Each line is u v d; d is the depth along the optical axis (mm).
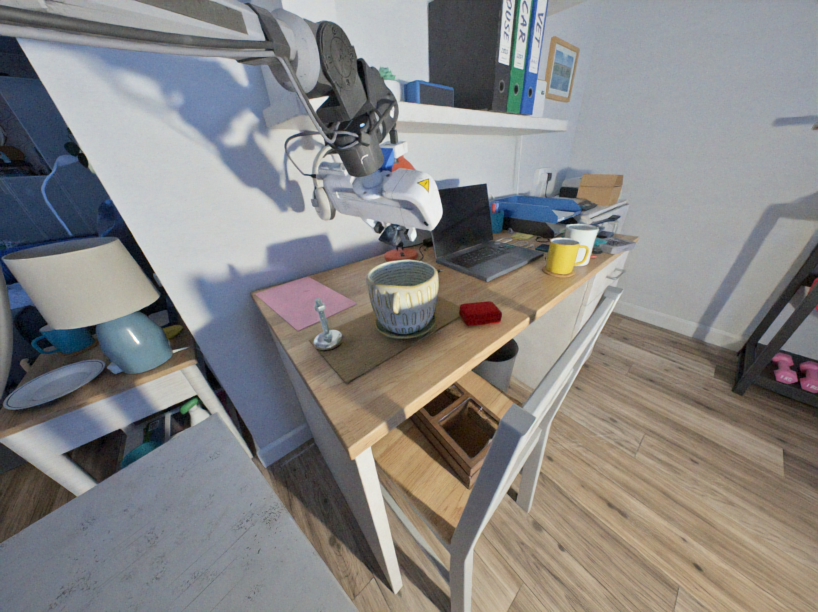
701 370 1407
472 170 1243
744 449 1034
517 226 1249
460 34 794
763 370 1242
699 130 1354
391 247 1087
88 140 512
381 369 471
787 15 1076
